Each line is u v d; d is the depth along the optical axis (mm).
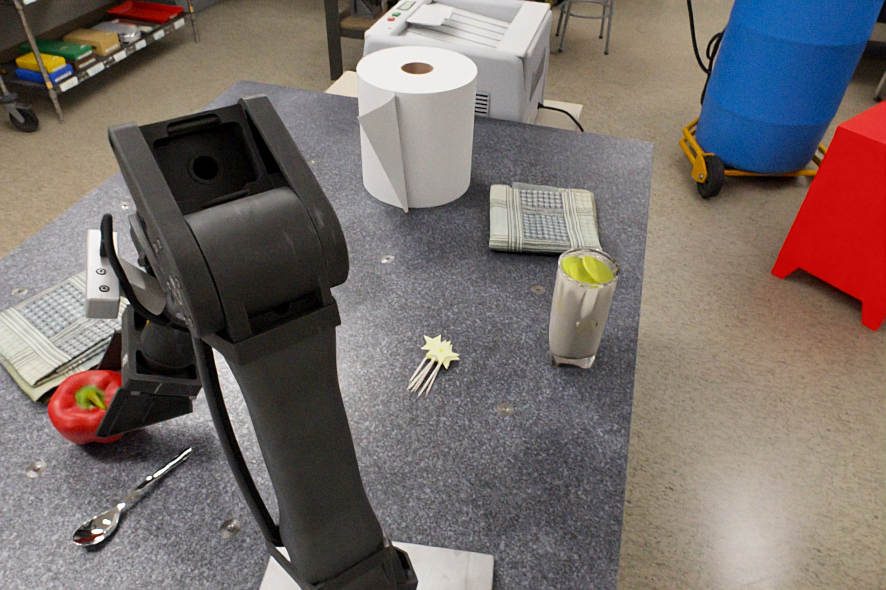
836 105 2611
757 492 1691
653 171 2944
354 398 768
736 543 1581
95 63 3279
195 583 597
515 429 739
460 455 711
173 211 318
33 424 727
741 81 2600
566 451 718
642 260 987
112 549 619
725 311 2228
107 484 672
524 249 979
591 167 1198
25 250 966
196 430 727
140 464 691
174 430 726
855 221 2079
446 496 672
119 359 710
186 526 639
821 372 2022
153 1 4202
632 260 986
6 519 640
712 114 2784
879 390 1971
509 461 706
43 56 3104
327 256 341
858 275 2139
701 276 2371
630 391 787
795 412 1898
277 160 350
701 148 2926
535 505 667
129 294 570
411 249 993
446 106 975
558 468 701
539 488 682
